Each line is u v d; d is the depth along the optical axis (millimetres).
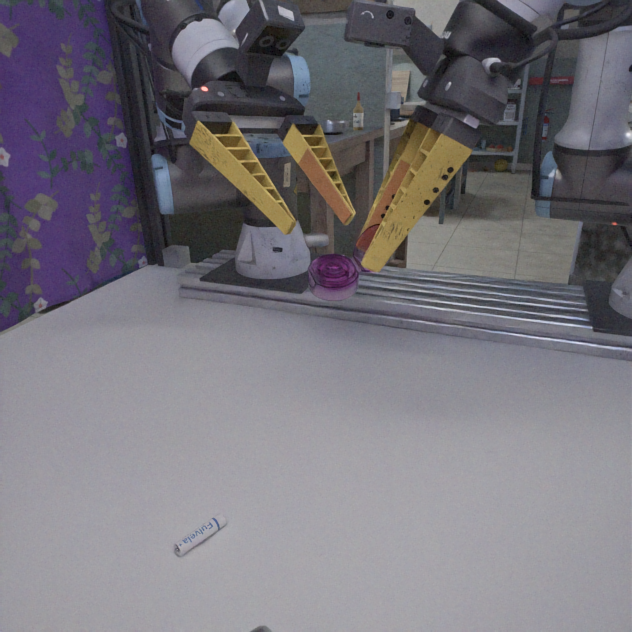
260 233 804
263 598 359
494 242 3638
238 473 475
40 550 401
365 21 333
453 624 338
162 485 463
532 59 295
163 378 634
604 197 627
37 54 760
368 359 665
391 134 2177
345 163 1829
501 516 421
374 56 1971
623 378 609
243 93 464
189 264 1039
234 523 421
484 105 317
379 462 484
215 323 777
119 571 382
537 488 449
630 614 342
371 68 1992
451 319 712
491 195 5116
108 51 883
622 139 604
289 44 443
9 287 772
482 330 701
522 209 4537
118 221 967
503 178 5978
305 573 376
